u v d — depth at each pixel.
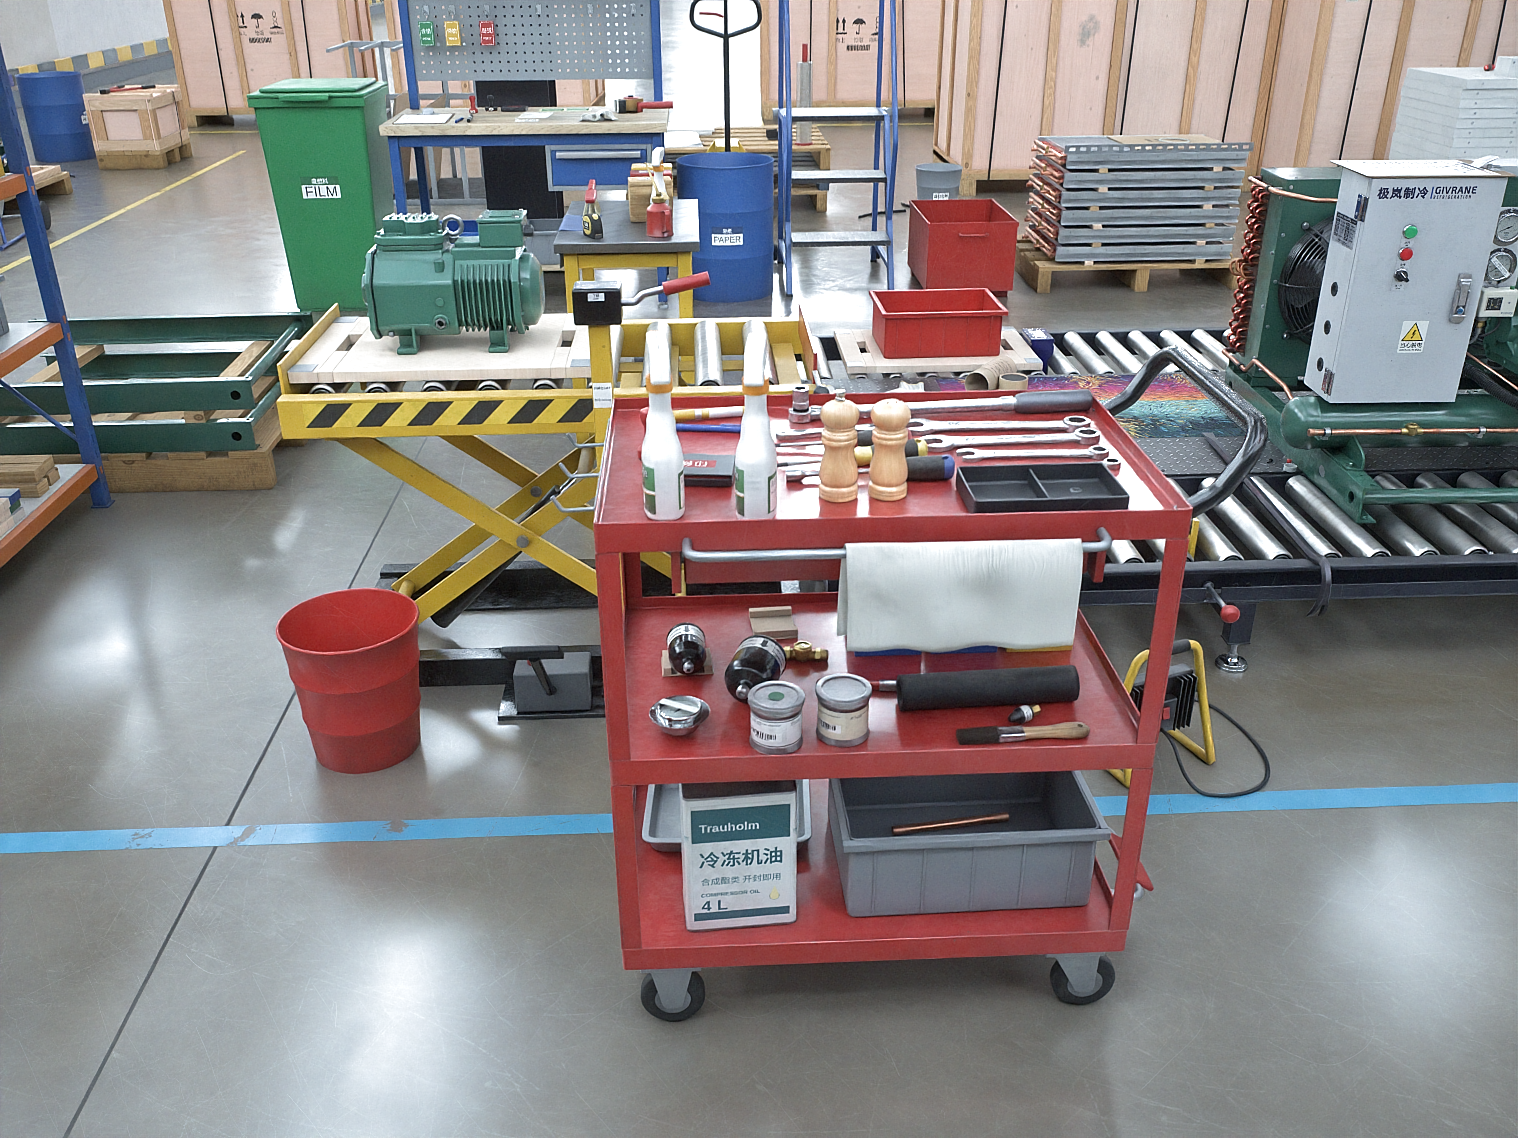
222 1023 2.024
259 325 4.538
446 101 8.558
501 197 6.363
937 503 1.698
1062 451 1.843
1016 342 4.311
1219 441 3.543
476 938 2.193
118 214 7.878
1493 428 3.088
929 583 1.579
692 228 3.913
